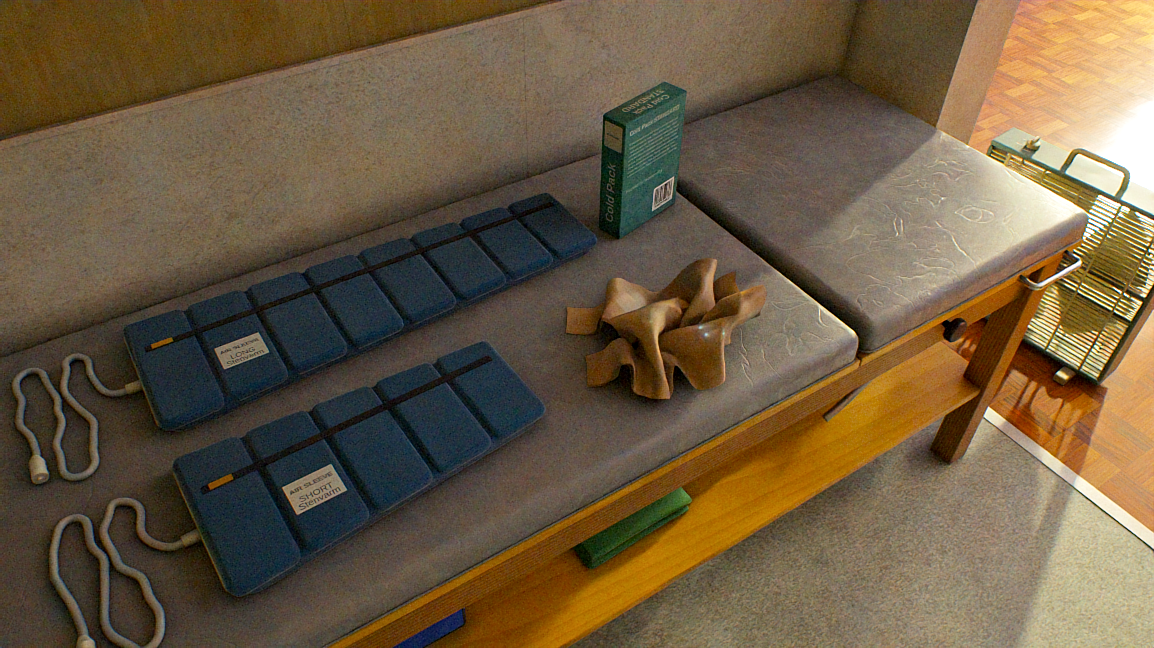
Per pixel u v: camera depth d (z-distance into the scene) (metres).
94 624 0.993
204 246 1.435
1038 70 3.649
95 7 1.151
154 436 1.197
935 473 2.075
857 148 1.788
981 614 1.806
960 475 2.072
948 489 2.041
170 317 1.323
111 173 1.281
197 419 1.199
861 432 1.826
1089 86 3.552
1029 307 1.762
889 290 1.460
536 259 1.443
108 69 1.204
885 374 1.952
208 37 1.254
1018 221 1.612
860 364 1.436
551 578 1.560
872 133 1.833
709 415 1.256
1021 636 1.771
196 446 1.186
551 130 1.708
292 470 1.116
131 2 1.172
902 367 1.970
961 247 1.550
